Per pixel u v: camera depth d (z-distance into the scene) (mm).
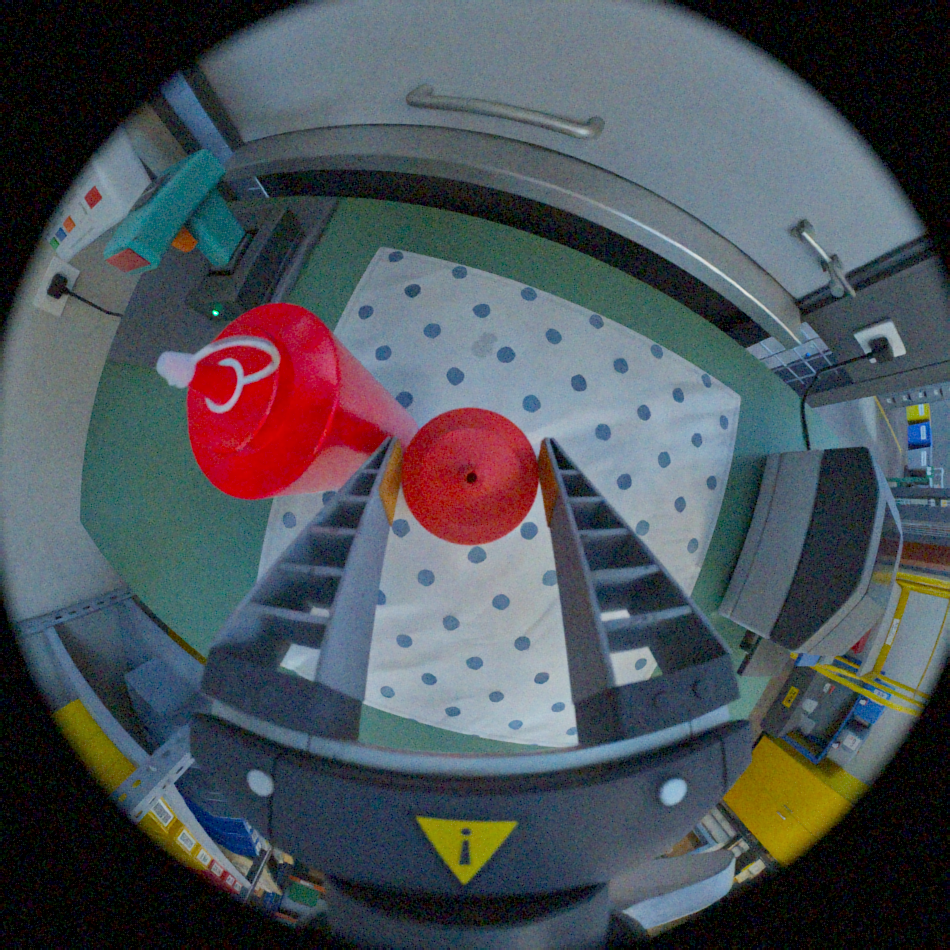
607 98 131
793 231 153
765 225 177
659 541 290
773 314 235
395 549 275
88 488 240
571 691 71
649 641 75
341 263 278
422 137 216
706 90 71
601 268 294
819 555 177
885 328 144
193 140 152
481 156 218
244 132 176
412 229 283
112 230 138
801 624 166
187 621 255
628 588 78
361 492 106
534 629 280
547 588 282
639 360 293
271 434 81
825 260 146
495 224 288
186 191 91
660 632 70
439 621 275
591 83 119
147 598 249
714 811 997
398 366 278
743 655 297
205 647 256
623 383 291
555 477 104
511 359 285
